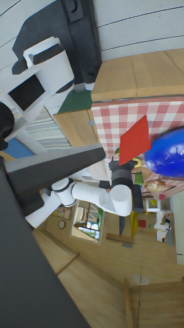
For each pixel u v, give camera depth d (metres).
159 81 0.306
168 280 2.081
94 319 1.197
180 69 0.316
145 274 2.264
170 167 0.371
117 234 2.887
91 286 1.830
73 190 0.424
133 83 0.334
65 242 3.117
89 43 0.536
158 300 1.630
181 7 0.412
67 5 0.394
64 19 0.463
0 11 0.518
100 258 2.690
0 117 0.301
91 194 0.382
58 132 1.658
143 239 2.655
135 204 0.312
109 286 2.031
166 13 0.448
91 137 0.983
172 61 0.362
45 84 0.370
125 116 0.384
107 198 0.406
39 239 2.680
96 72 0.669
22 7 0.503
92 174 1.915
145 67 0.379
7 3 0.485
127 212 0.339
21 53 0.618
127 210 0.328
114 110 0.370
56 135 1.744
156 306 1.510
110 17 0.513
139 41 0.589
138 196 0.326
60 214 3.591
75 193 0.418
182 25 0.471
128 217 3.032
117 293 1.897
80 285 1.744
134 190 0.348
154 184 0.865
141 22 0.506
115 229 2.966
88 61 0.624
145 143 0.315
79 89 0.986
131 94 0.335
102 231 3.016
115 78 0.384
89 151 0.057
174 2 0.403
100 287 1.897
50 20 0.471
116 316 1.357
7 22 0.570
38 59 0.321
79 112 0.744
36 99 0.388
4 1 0.477
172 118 0.344
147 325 1.209
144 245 2.580
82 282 1.843
